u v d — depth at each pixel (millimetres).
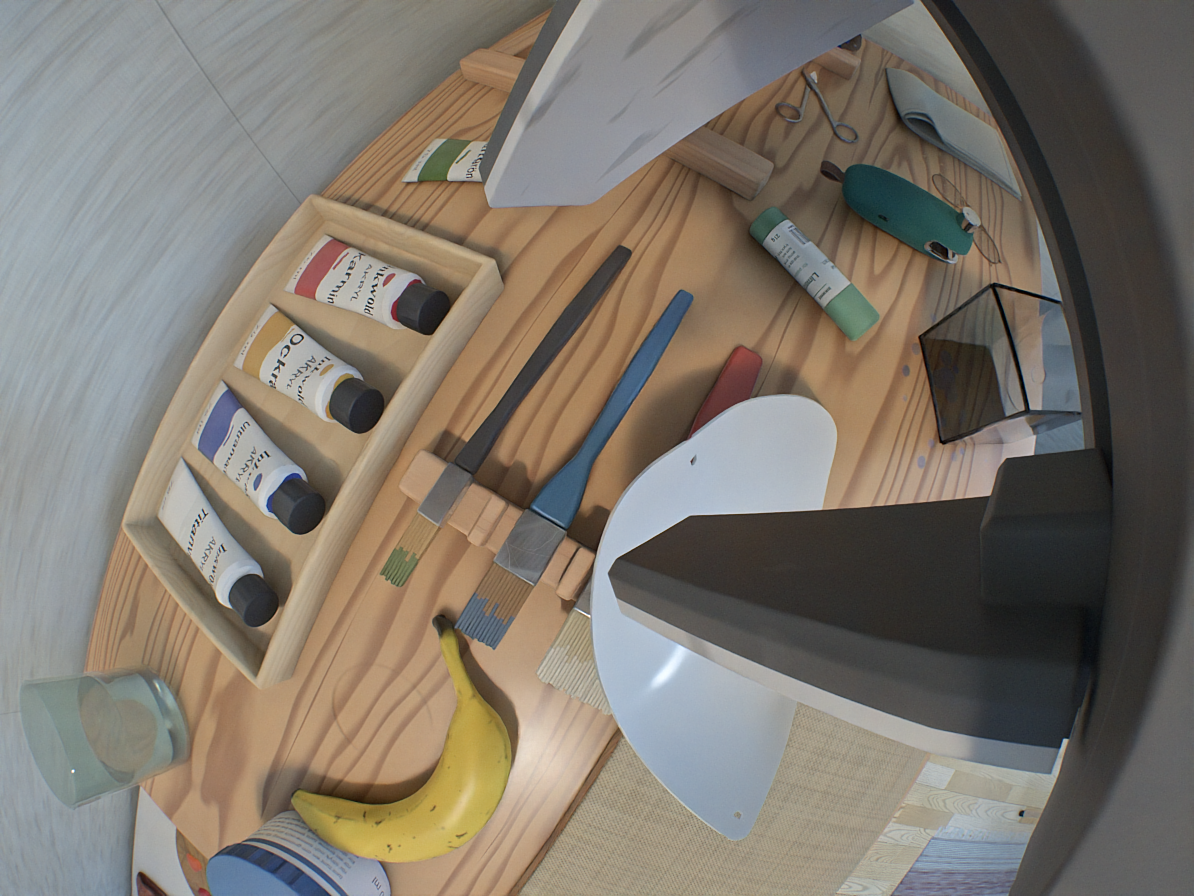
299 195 276
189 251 209
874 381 244
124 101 106
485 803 161
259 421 228
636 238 264
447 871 169
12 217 74
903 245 272
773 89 313
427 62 298
